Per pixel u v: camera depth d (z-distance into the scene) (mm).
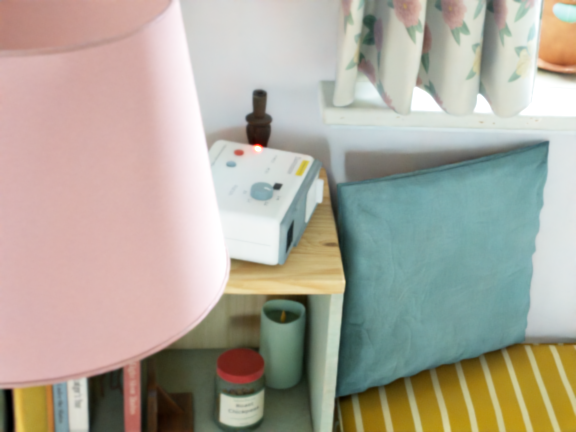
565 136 2254
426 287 2162
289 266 1940
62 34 1137
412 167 2237
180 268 1017
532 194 2224
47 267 934
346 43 1946
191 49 2054
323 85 2099
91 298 960
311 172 2012
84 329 966
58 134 901
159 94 956
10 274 927
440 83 2024
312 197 2016
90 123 912
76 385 2037
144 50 933
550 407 2282
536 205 2244
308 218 2014
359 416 2208
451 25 1955
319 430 2099
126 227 959
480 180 2149
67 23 1129
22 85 878
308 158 2040
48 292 941
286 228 1884
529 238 2263
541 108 2121
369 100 2073
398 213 2068
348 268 2094
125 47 916
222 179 1953
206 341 2353
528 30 1976
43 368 963
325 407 2065
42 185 910
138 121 942
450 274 2172
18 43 1140
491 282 2240
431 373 2315
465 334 2265
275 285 1907
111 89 916
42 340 954
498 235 2202
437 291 2175
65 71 888
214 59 2069
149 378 2117
